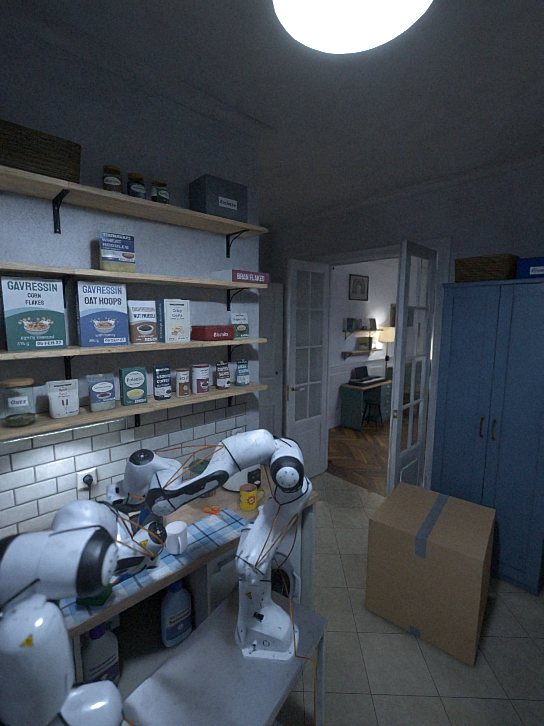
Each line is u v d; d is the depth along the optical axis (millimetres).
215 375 1929
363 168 2648
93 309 1439
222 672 1080
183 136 1771
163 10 1280
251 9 1274
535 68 1569
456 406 2513
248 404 2251
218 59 1525
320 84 1686
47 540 617
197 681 1053
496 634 2013
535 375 2155
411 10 635
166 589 1724
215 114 1871
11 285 1242
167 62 1545
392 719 1587
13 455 1409
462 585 1816
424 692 1701
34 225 1383
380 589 2110
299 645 1170
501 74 1609
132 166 1616
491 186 2621
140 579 1237
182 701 999
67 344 1505
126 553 951
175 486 1052
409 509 2211
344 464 4295
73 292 1501
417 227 3053
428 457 3159
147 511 1213
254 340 1947
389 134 2148
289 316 3455
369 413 5801
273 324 4294
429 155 2427
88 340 1439
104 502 890
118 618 1498
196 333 1817
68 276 1357
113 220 1582
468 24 1334
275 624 1150
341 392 5734
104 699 662
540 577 2277
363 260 3487
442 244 2906
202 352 1974
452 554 1831
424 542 1916
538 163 2401
